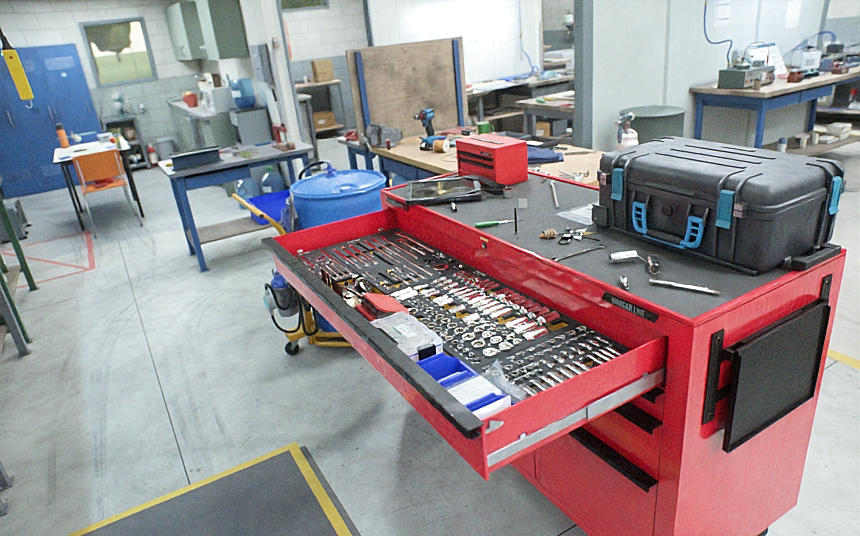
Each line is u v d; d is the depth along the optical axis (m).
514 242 1.744
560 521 2.048
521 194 2.191
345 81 10.021
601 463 1.624
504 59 7.047
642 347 1.266
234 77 7.185
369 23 6.095
